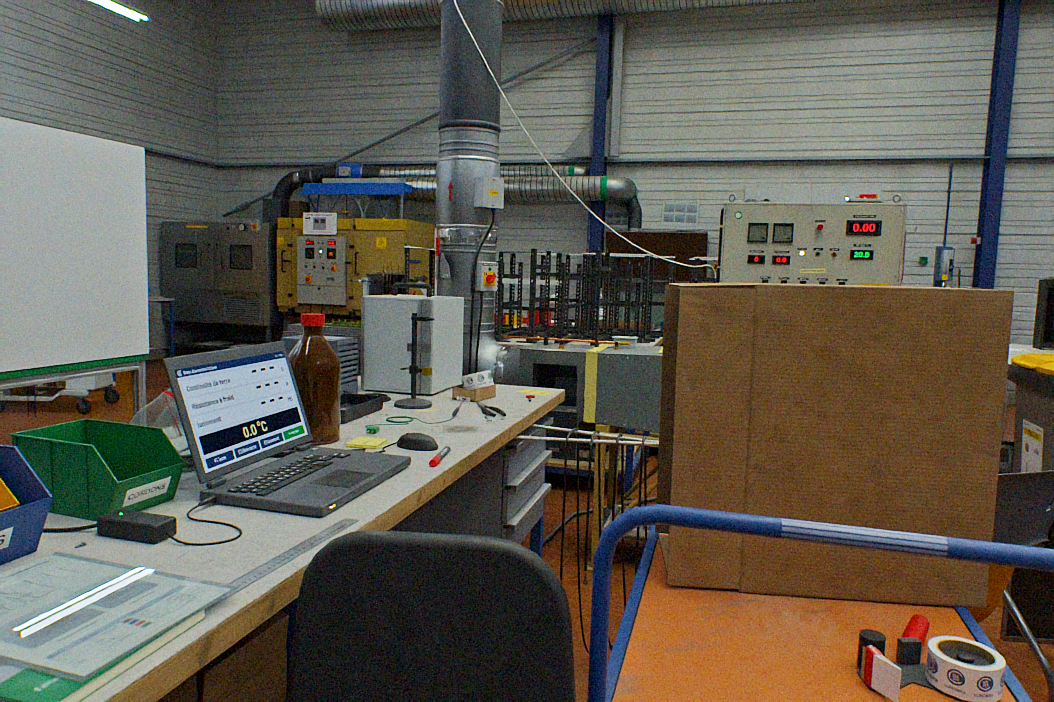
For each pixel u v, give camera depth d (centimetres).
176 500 129.2
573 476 458.1
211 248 905.8
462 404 228.8
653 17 850.5
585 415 316.0
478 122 322.2
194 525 117.3
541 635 92.4
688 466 140.7
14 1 728.9
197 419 130.9
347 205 979.1
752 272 372.7
